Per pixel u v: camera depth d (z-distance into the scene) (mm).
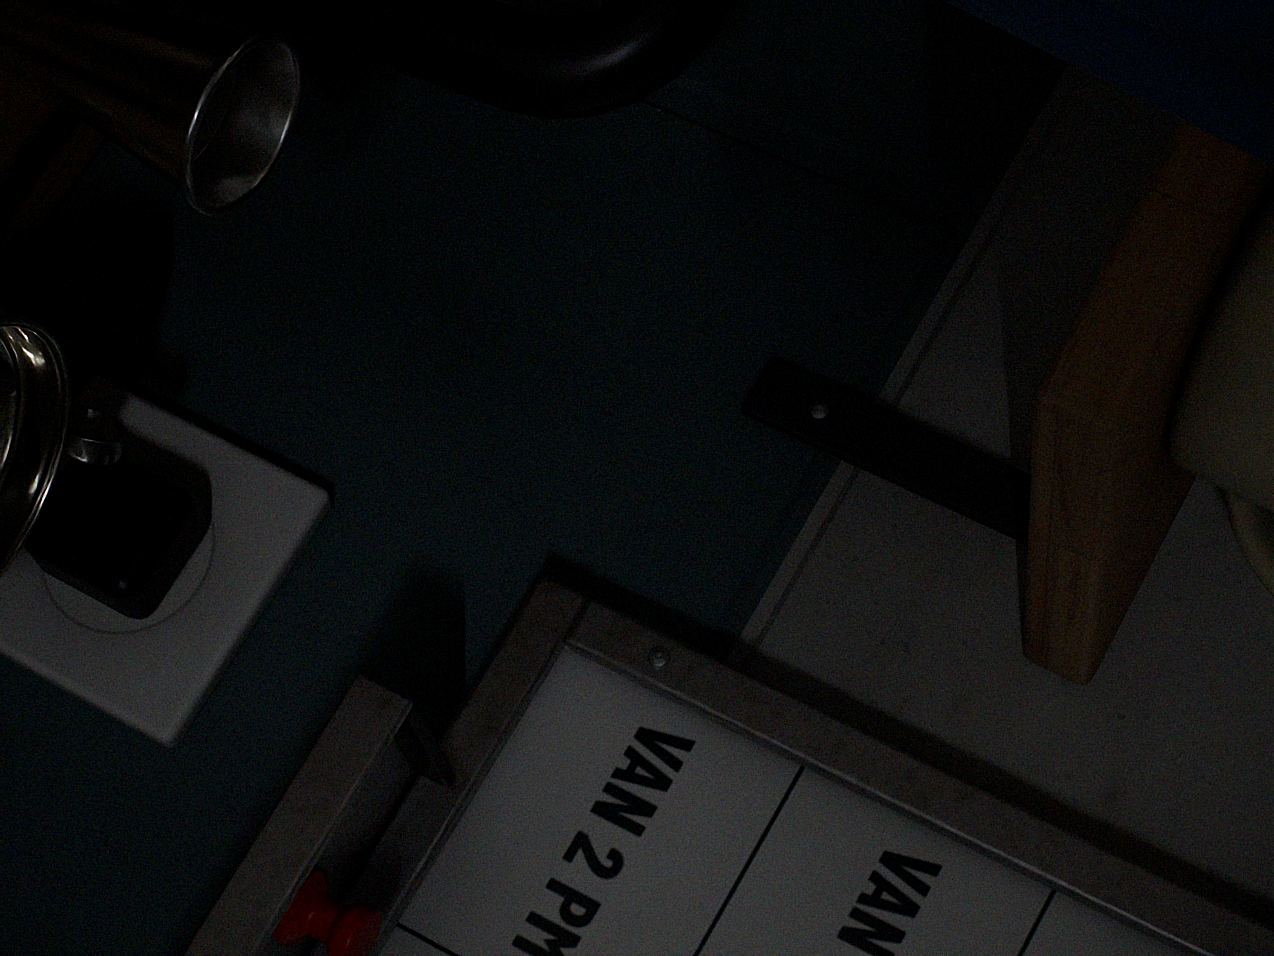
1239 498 643
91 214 795
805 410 730
